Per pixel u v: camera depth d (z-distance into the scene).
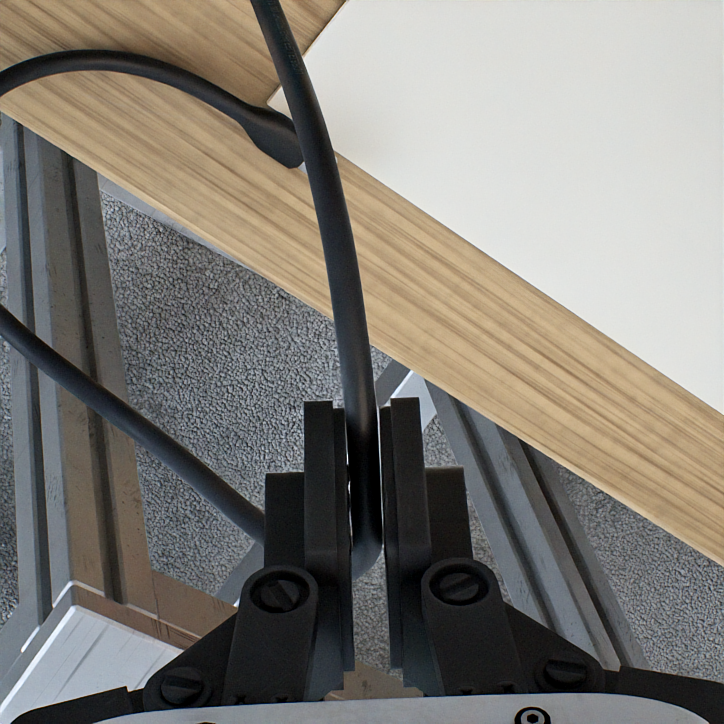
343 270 0.327
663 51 0.543
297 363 1.463
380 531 0.344
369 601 1.587
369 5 0.522
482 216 0.559
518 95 0.542
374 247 0.561
